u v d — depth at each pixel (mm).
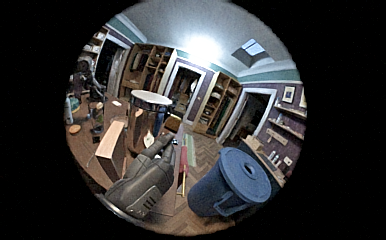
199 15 706
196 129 2659
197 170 1241
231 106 2477
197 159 1530
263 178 348
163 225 262
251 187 274
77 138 128
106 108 442
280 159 497
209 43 1567
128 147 279
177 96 4061
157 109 228
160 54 2019
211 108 2951
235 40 1013
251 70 1677
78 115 203
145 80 2239
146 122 229
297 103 399
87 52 481
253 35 606
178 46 2237
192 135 2462
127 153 262
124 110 557
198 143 2149
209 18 716
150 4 440
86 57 104
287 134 525
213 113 2600
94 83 207
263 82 1251
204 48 1916
